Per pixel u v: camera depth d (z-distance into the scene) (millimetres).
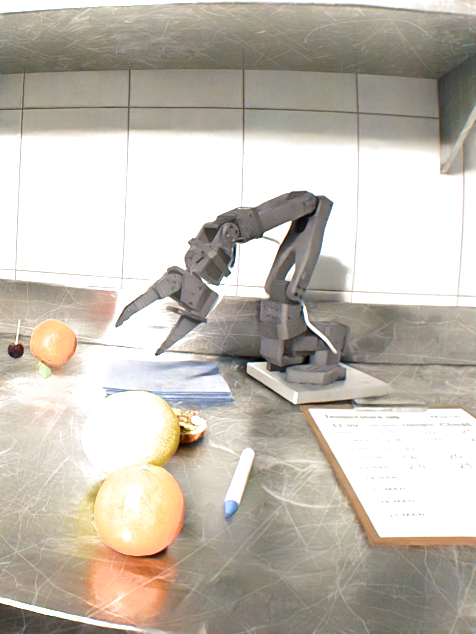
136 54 856
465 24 537
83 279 993
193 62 876
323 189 858
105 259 980
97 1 662
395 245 818
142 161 958
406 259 811
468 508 327
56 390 688
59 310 976
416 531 308
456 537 293
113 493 326
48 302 983
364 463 433
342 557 299
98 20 709
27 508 388
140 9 658
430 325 770
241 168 904
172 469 461
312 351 683
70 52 867
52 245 1012
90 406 631
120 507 317
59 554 326
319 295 861
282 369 708
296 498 391
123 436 411
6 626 273
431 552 287
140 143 959
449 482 372
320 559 300
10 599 276
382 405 559
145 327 927
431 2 528
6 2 701
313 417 567
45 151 1015
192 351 902
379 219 827
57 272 1011
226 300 884
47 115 1013
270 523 356
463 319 749
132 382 696
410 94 804
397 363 789
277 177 884
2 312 1011
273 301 683
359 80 834
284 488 411
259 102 891
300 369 663
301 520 355
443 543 292
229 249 619
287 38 706
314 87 860
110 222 977
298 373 655
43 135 1016
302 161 870
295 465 454
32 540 343
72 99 997
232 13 640
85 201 991
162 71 944
